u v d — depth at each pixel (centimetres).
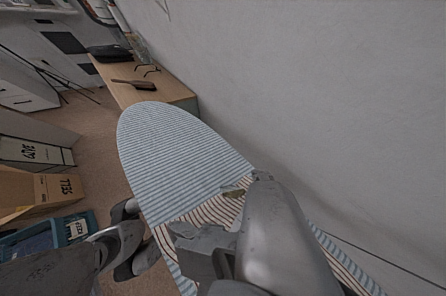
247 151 54.0
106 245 24.2
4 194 55.3
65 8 98.5
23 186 63.6
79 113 134.5
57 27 109.7
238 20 19.9
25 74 122.6
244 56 23.5
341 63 14.0
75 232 67.1
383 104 13.5
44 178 75.2
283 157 35.2
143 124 34.4
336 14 12.1
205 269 5.5
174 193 24.6
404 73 11.2
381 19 10.4
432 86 10.6
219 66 31.2
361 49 12.2
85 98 149.7
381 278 36.2
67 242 65.7
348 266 21.1
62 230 63.1
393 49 10.9
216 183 26.9
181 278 17.9
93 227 77.0
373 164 18.1
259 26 18.1
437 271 21.1
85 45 128.0
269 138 34.5
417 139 13.2
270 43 18.4
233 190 16.7
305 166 30.3
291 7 14.2
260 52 20.5
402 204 18.6
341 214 31.4
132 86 53.3
